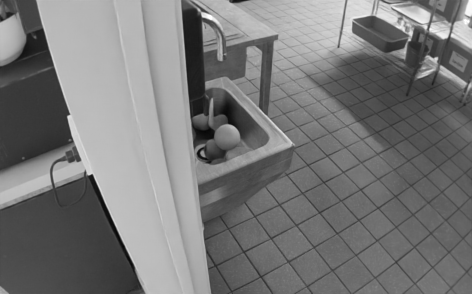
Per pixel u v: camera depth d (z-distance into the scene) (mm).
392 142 2267
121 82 420
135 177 536
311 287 1551
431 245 1682
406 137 2305
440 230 1747
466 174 2052
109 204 543
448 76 2952
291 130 2338
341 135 2310
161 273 765
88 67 383
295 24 3557
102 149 469
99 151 468
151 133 482
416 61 2573
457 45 2532
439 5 2538
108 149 474
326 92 2662
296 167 2101
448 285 1502
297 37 3330
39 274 1064
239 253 1689
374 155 2176
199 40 586
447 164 2118
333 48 3194
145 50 396
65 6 322
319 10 3887
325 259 1658
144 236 643
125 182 531
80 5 330
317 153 2186
